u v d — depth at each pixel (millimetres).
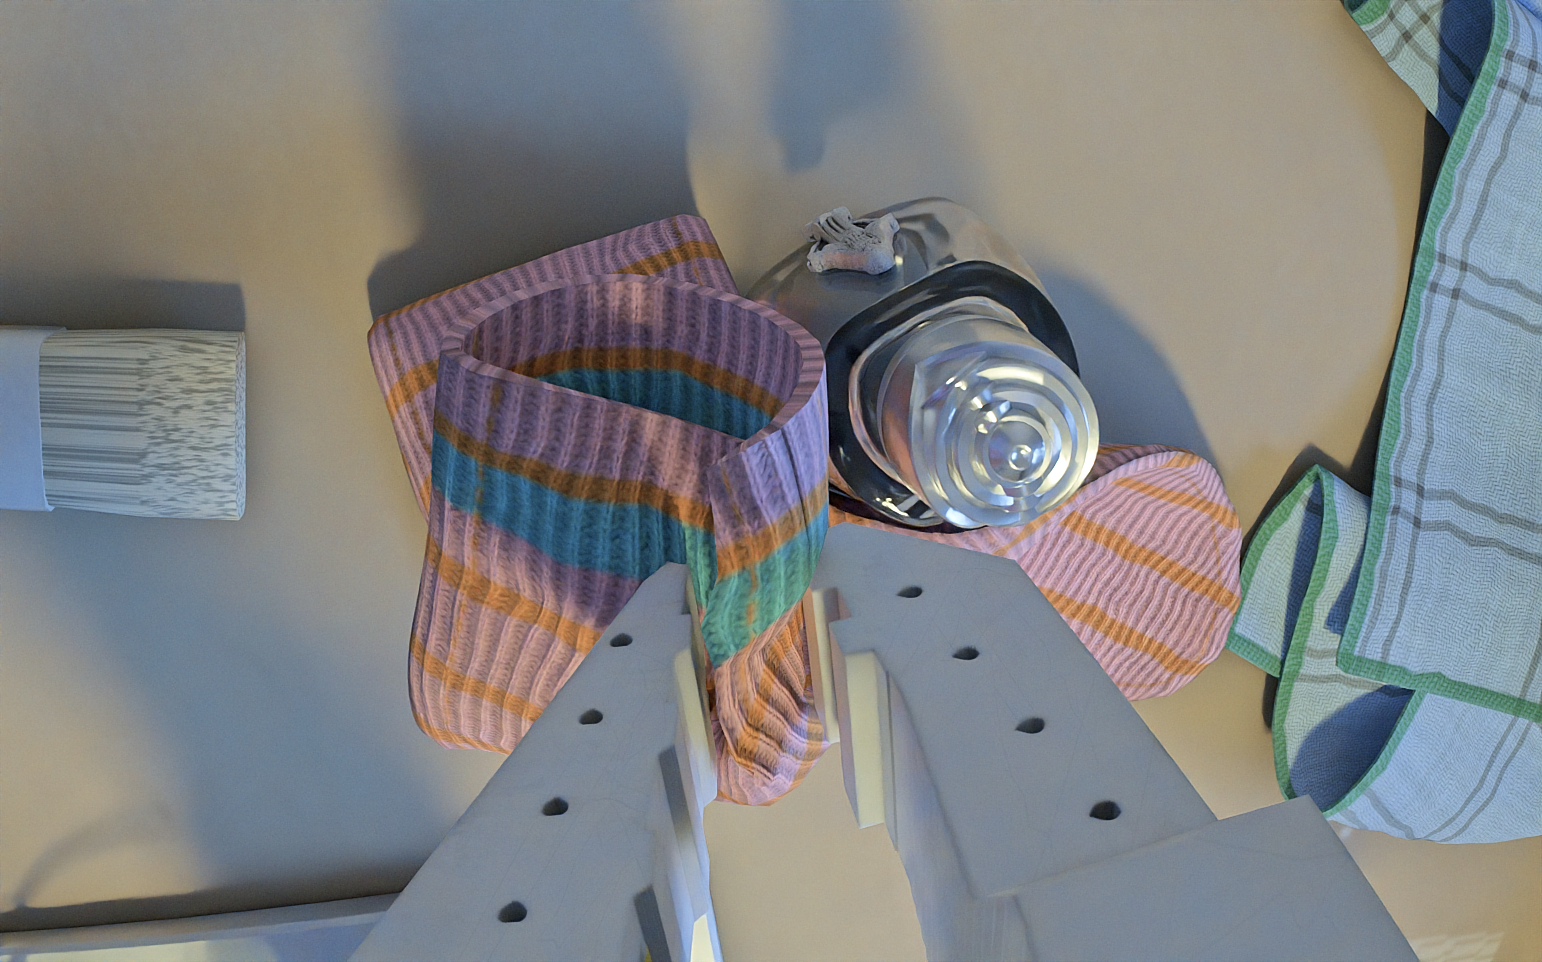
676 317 113
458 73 191
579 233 200
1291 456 212
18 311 204
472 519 116
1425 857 245
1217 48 186
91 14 186
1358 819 217
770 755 104
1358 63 185
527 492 112
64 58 189
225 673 227
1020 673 85
